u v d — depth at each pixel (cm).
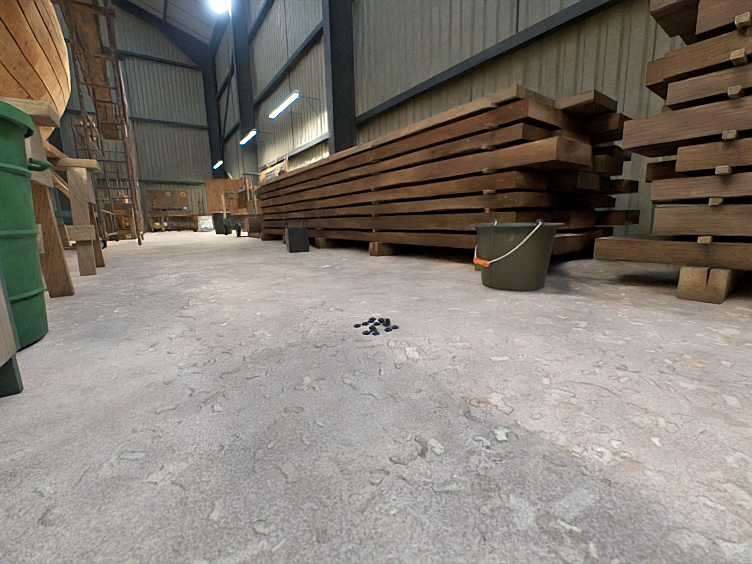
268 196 419.4
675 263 98.6
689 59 90.4
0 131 63.2
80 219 174.7
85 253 174.0
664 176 120.6
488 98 143.8
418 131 183.9
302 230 268.0
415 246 243.5
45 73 487.4
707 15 85.9
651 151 111.0
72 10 384.1
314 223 312.2
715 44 85.9
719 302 88.1
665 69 94.9
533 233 104.1
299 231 267.3
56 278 118.9
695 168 92.2
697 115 90.2
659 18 98.1
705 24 86.5
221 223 750.2
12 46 382.8
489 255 113.6
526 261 107.1
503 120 139.6
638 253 106.1
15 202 66.8
